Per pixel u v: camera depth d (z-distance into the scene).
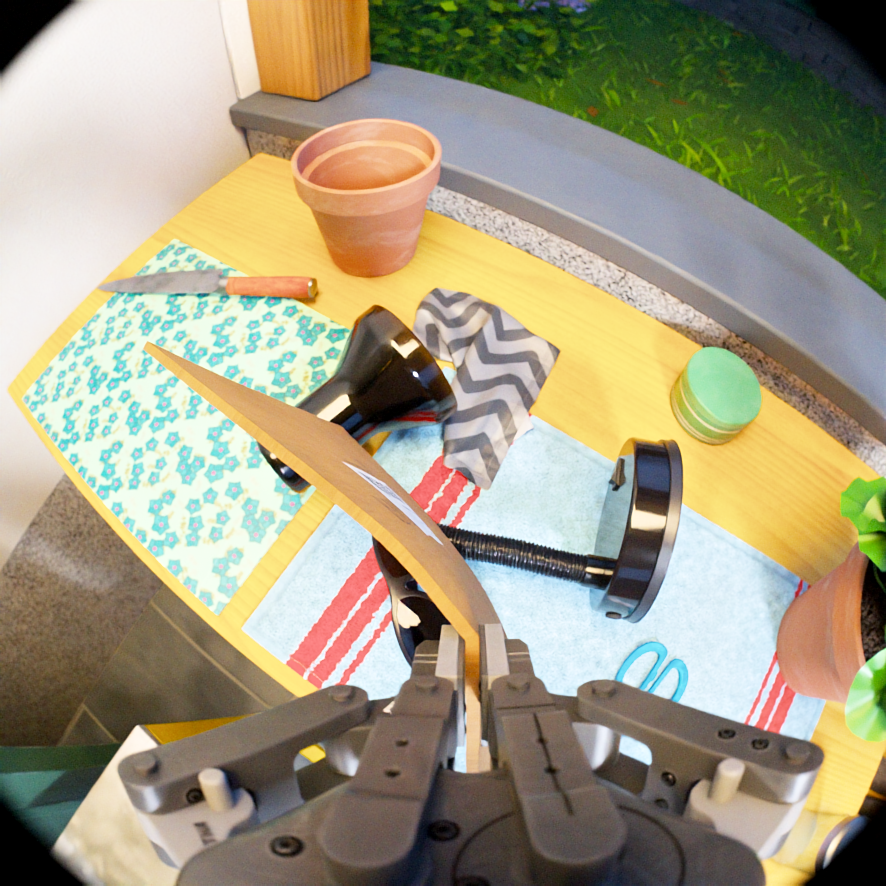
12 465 0.601
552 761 0.069
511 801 0.066
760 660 0.378
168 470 0.448
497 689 0.104
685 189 0.553
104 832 0.337
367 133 0.501
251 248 0.583
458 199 0.605
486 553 0.362
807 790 0.054
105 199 0.546
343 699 0.099
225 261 0.574
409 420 0.412
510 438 0.468
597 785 0.061
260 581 0.410
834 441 0.489
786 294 0.480
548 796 0.057
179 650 1.104
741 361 0.468
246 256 0.577
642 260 0.499
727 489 0.459
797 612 0.363
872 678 0.201
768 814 0.054
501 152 0.560
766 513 0.448
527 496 0.448
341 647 0.385
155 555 0.411
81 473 0.441
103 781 0.370
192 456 0.455
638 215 0.517
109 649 1.051
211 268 0.565
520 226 0.587
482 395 0.478
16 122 0.340
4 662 0.684
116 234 0.601
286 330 0.522
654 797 0.078
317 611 0.398
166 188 0.635
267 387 0.491
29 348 0.551
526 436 0.474
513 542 0.363
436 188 0.609
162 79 0.494
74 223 0.520
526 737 0.077
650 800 0.079
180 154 0.616
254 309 0.535
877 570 0.286
